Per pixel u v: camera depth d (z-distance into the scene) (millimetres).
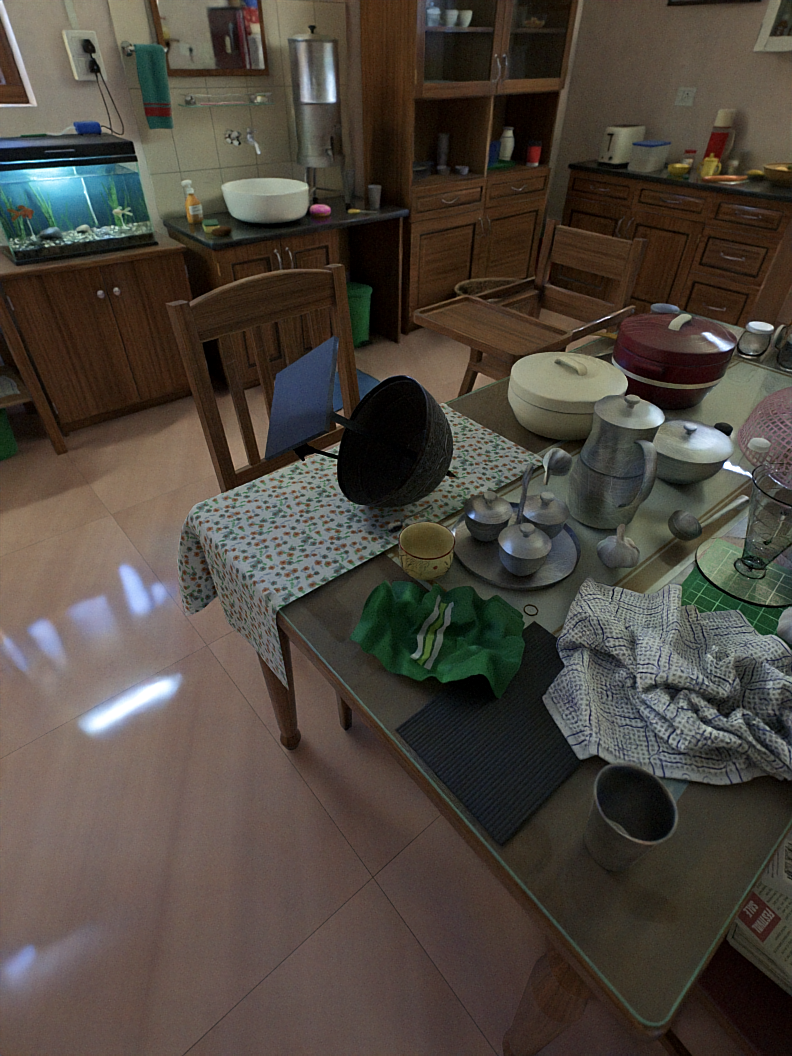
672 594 792
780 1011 737
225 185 2697
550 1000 735
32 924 1179
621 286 1761
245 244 2539
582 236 1803
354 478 1028
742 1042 757
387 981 1111
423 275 3393
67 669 1643
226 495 1021
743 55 3216
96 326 2434
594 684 716
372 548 922
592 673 727
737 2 3141
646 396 1276
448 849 1288
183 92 2558
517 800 616
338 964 1130
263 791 1382
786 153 3235
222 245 2477
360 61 2989
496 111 3660
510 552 834
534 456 1137
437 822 1332
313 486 1050
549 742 668
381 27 2799
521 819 601
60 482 2331
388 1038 1051
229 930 1170
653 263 3537
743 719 662
